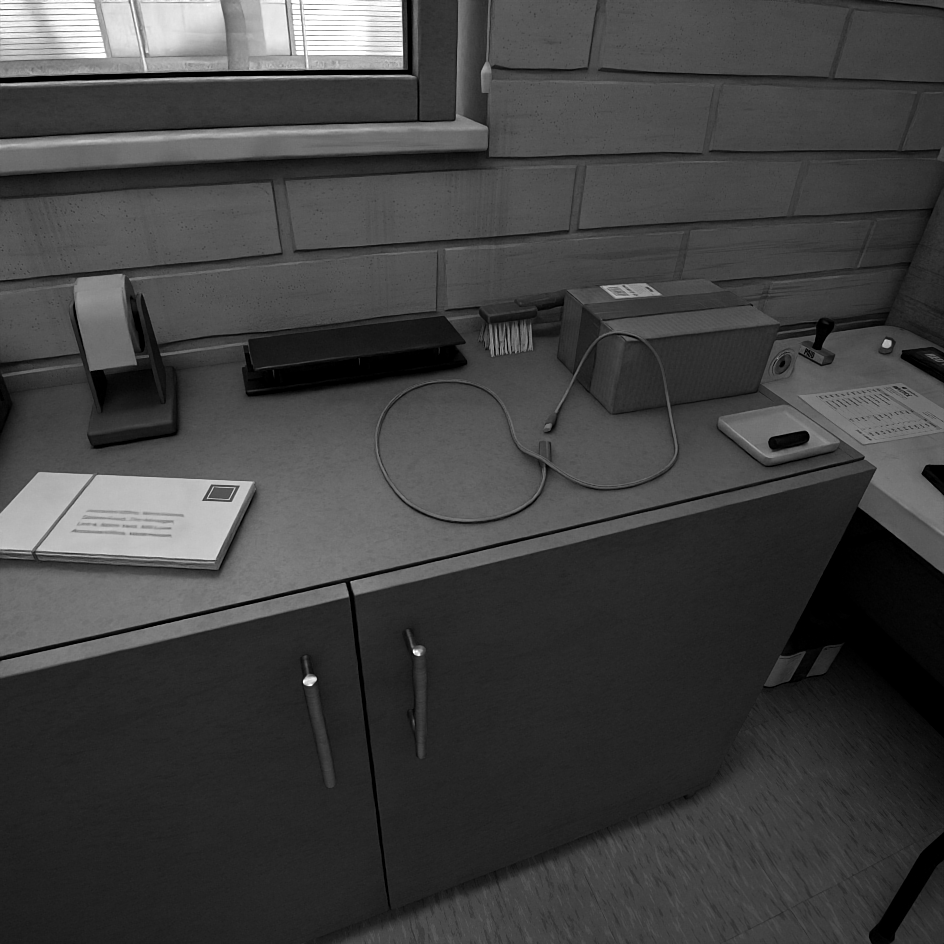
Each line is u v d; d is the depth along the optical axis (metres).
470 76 0.811
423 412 0.765
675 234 0.982
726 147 0.924
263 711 0.578
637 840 1.134
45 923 0.660
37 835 0.570
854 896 1.062
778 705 1.367
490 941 1.001
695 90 0.857
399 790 0.749
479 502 0.632
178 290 0.778
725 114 0.893
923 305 1.195
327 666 0.572
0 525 0.562
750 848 1.126
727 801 1.195
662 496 0.649
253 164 0.730
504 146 0.814
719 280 1.065
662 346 0.736
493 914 1.032
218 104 0.701
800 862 1.107
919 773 1.245
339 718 0.624
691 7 0.791
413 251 0.857
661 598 0.703
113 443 0.693
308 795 0.687
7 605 0.506
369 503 0.625
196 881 0.713
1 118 0.639
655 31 0.794
